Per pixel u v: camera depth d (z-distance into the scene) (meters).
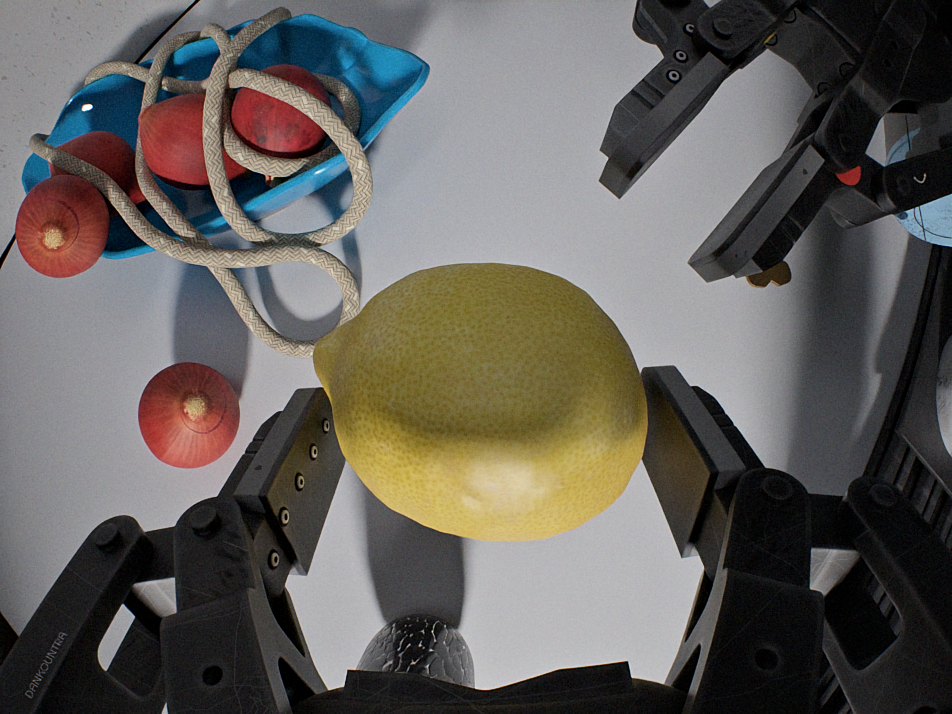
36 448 0.294
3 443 0.294
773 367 0.303
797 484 0.056
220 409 0.246
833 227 0.316
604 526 0.291
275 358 0.303
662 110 0.080
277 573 0.069
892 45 0.066
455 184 0.317
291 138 0.243
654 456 0.090
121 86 0.273
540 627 0.283
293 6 0.340
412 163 0.319
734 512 0.054
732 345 0.305
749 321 0.307
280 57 0.299
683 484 0.074
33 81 0.244
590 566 0.288
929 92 0.071
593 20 0.336
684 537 0.073
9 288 0.310
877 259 0.314
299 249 0.268
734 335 0.305
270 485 0.069
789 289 0.309
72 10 0.230
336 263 0.282
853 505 0.050
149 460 0.294
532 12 0.337
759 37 0.079
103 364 0.302
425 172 0.318
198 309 0.307
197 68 0.294
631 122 0.085
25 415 0.297
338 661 0.280
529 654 0.281
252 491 0.067
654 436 0.090
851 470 0.294
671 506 0.080
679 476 0.076
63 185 0.194
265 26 0.244
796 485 0.056
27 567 0.281
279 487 0.071
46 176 0.267
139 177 0.245
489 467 0.070
